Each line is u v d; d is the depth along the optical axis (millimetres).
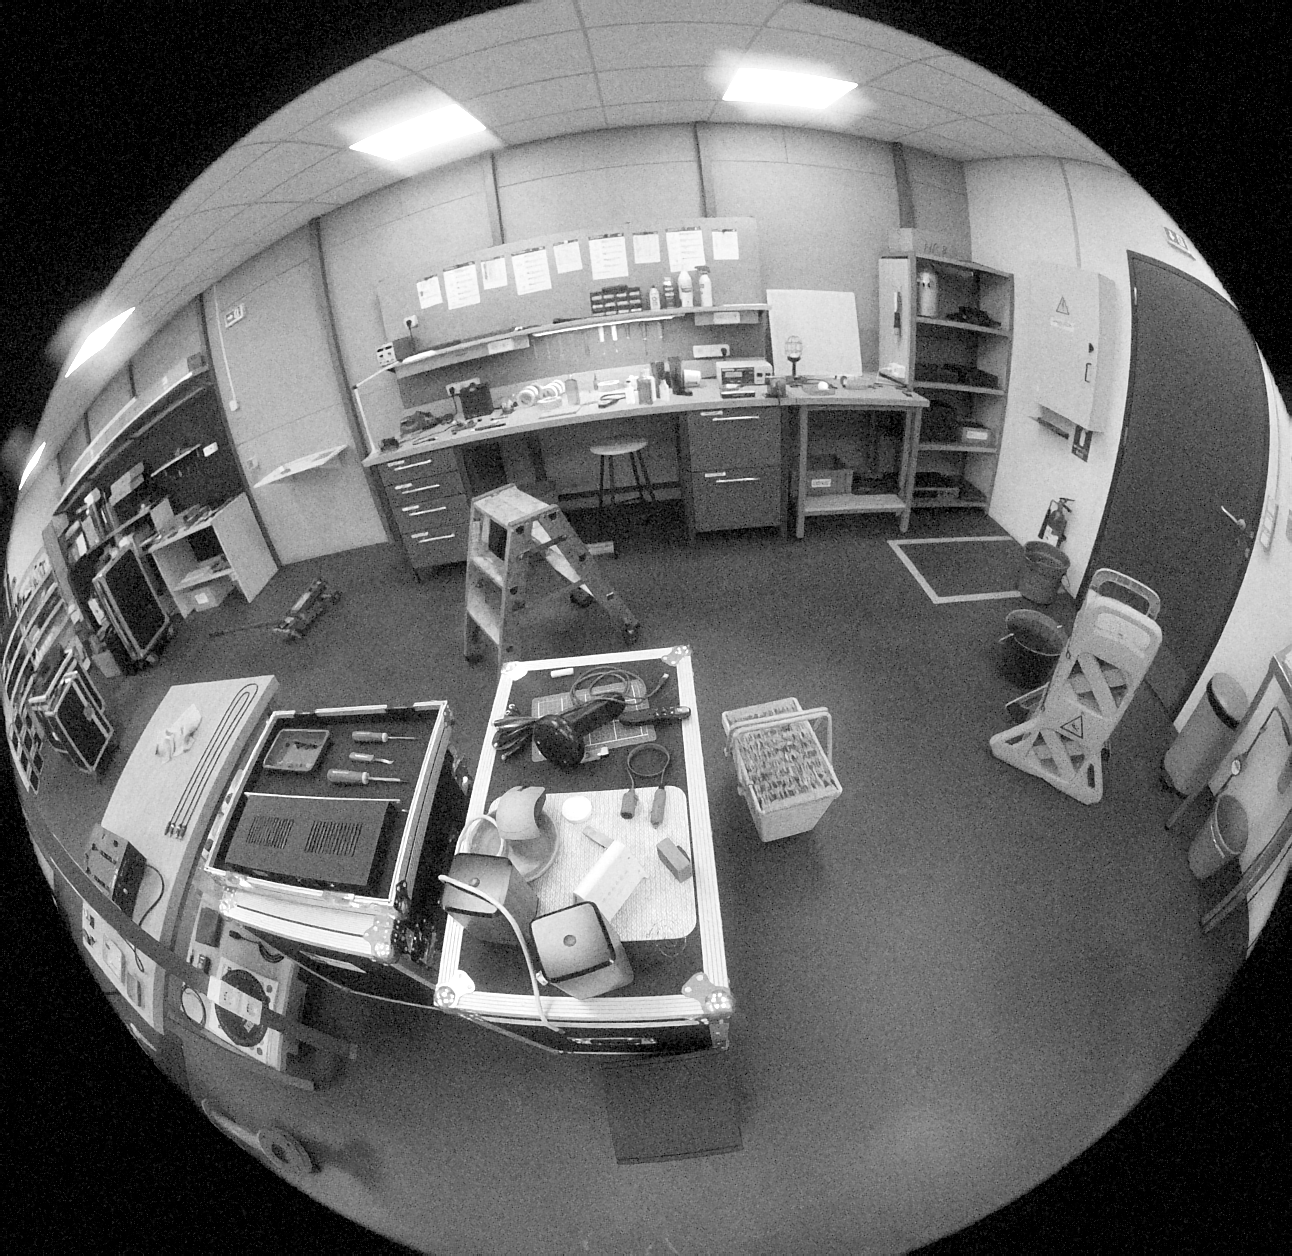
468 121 1366
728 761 1847
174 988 938
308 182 1296
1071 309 1608
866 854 1486
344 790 989
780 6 347
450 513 2792
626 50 866
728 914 1393
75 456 2321
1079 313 1562
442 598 2920
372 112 845
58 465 2169
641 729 992
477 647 2375
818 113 1592
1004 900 1252
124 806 833
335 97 508
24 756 1295
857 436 3364
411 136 1314
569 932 557
